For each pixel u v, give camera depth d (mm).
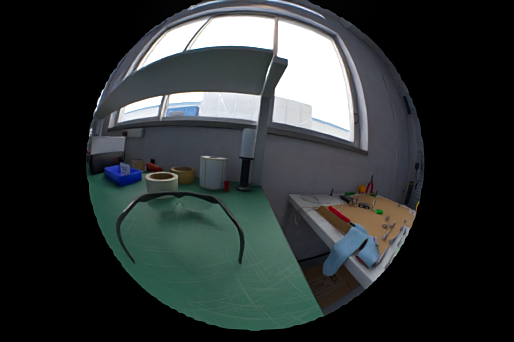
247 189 414
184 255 103
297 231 643
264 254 137
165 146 520
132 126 458
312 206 430
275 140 570
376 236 154
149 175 246
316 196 556
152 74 220
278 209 611
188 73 287
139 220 123
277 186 596
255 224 217
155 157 518
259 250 145
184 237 138
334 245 195
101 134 376
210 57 222
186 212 211
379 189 719
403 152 794
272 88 359
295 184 604
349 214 330
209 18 464
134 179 257
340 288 230
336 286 267
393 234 104
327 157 607
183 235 142
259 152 474
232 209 268
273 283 83
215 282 76
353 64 572
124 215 68
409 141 831
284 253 139
